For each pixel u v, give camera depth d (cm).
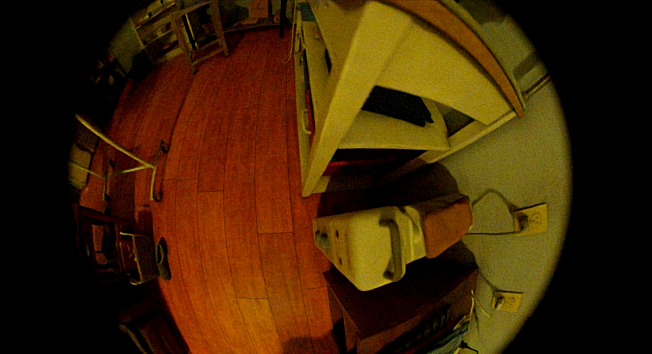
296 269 73.8
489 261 22.3
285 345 56.5
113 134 62.1
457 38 5.6
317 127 26.8
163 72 94.4
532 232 9.6
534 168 10.8
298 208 83.1
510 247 16.1
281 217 80.3
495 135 22.6
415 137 33.0
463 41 5.5
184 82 93.9
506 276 14.0
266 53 115.4
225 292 62.2
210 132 85.9
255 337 55.3
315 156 32.2
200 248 66.7
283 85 104.8
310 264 75.8
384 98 28.2
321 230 50.7
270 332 58.6
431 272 38.2
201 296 57.3
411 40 8.5
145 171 68.5
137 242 42.2
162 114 82.2
